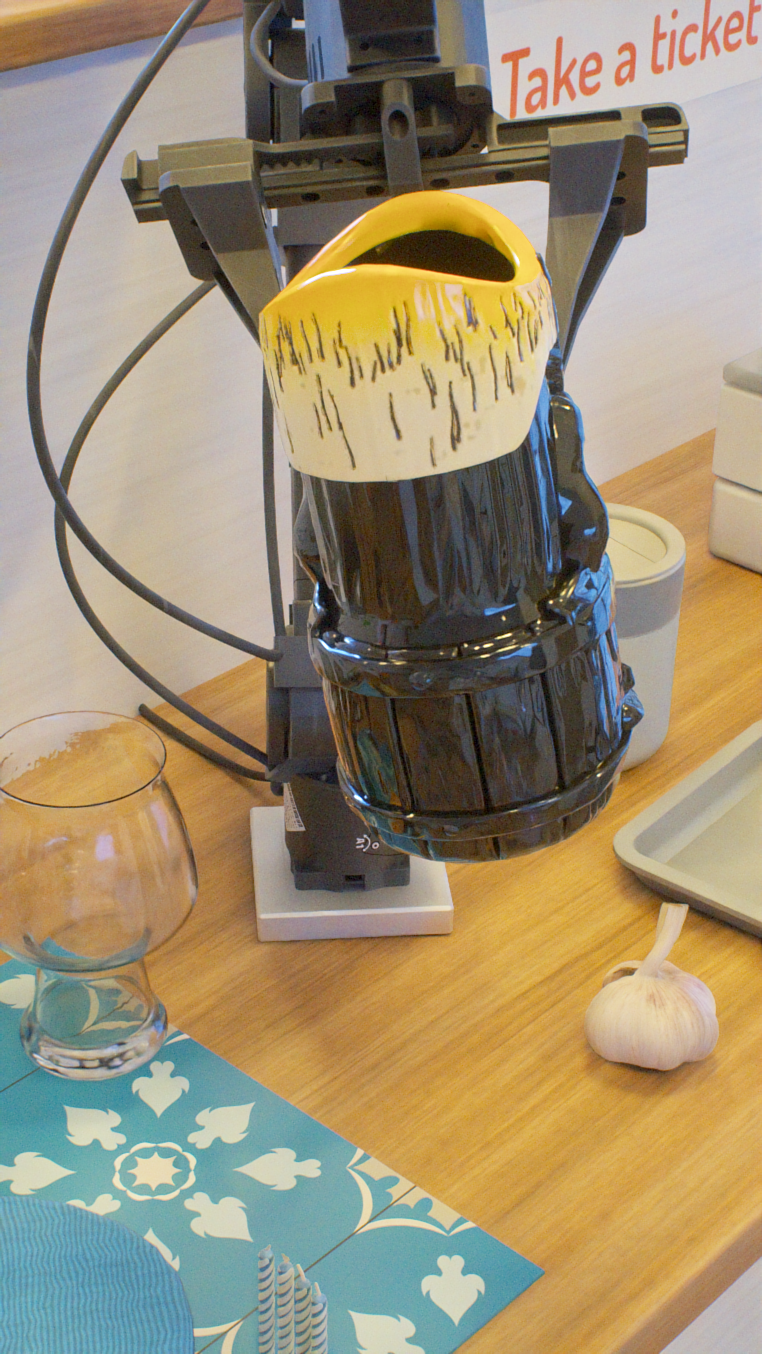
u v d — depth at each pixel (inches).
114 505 43.29
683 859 41.52
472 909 40.21
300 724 36.69
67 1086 35.68
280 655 36.20
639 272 54.26
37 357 29.39
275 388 23.28
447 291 21.93
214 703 46.45
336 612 24.48
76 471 42.17
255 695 46.77
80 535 31.33
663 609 42.32
